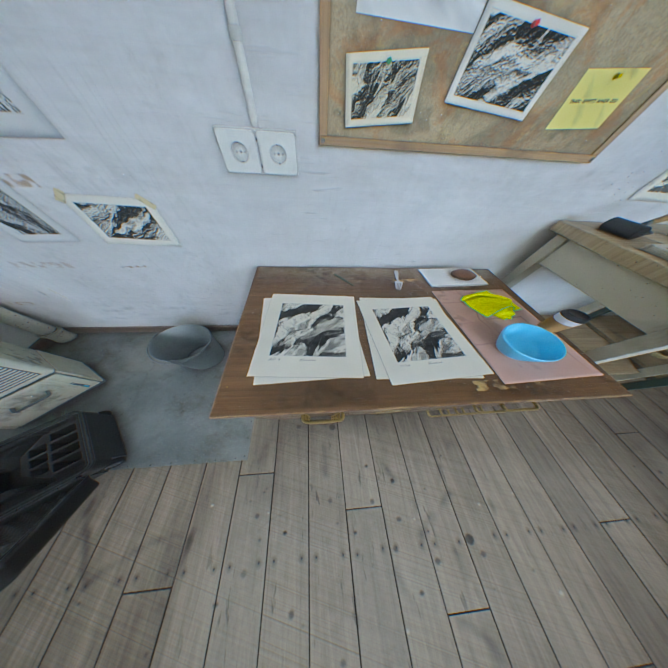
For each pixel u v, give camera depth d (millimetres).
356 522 699
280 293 656
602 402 1067
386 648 537
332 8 303
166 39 326
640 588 633
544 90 393
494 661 532
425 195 576
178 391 978
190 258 738
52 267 741
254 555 635
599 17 323
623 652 553
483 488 785
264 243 696
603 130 455
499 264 859
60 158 456
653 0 312
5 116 389
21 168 468
